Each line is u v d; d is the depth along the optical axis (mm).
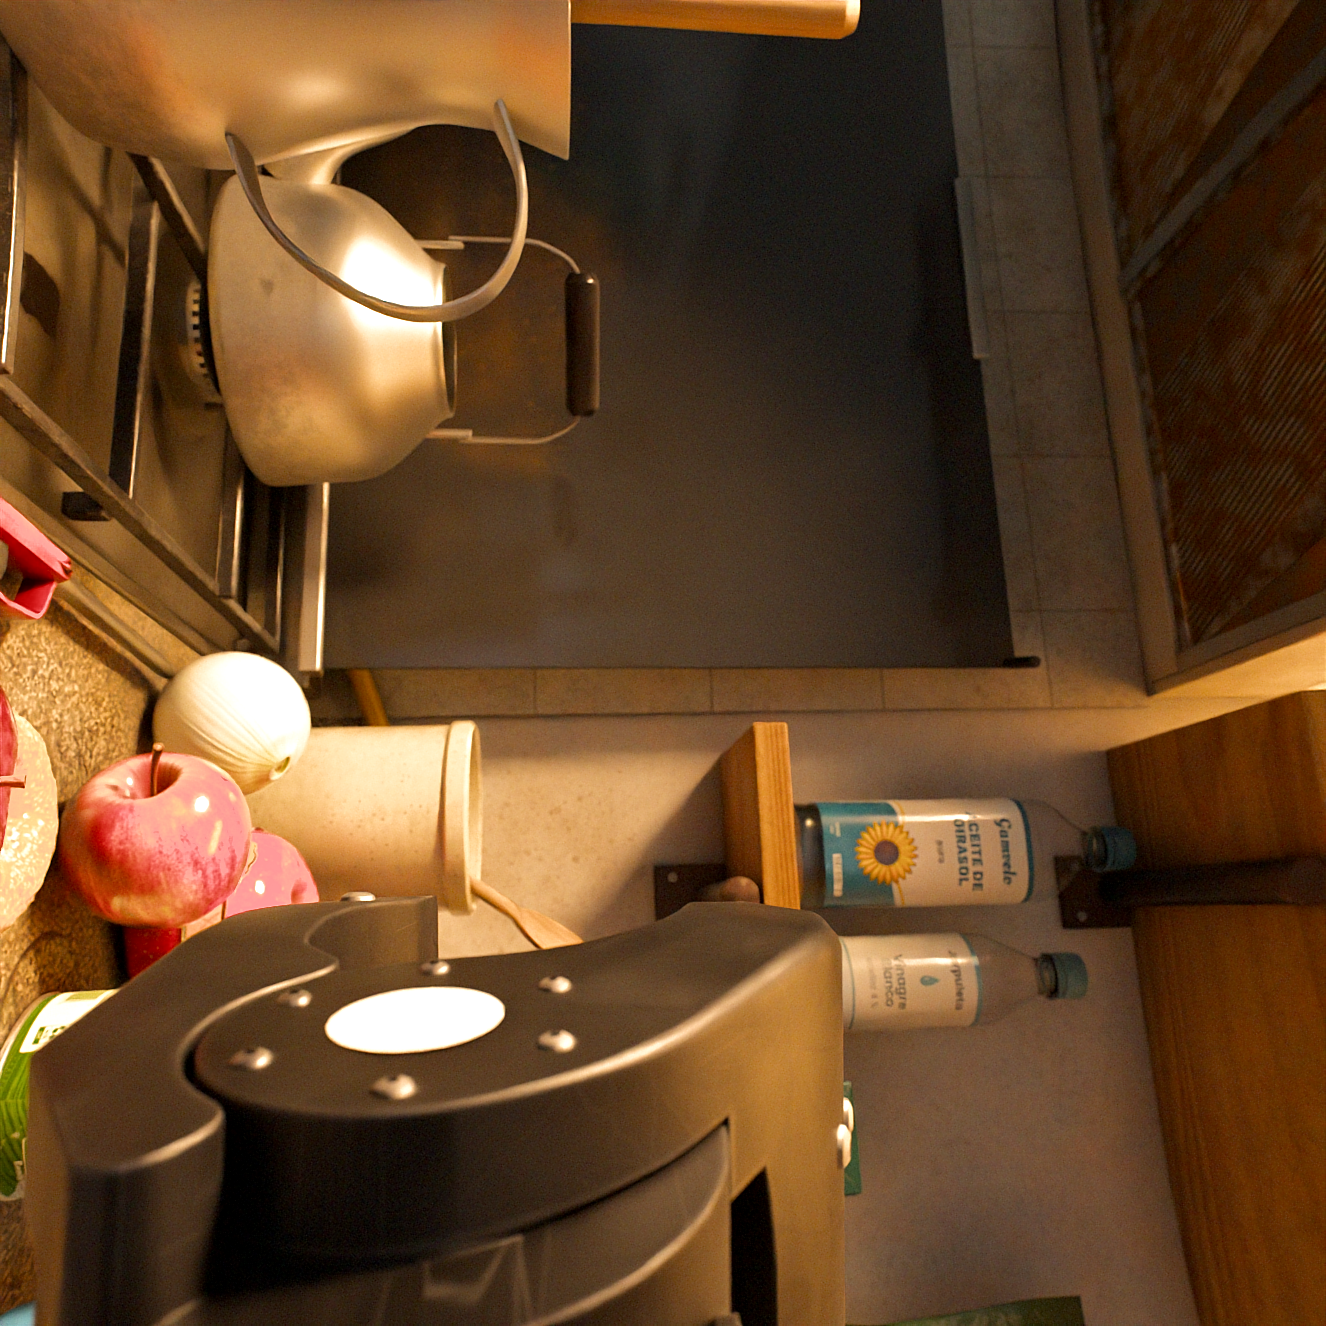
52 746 442
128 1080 93
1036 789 875
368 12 382
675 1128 102
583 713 844
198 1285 83
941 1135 801
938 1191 792
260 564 772
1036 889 854
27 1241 432
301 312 574
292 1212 87
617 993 114
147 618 545
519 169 422
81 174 516
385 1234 86
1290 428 739
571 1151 93
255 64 384
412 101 415
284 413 597
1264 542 762
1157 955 816
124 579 534
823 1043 137
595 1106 94
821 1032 136
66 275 495
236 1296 83
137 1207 79
